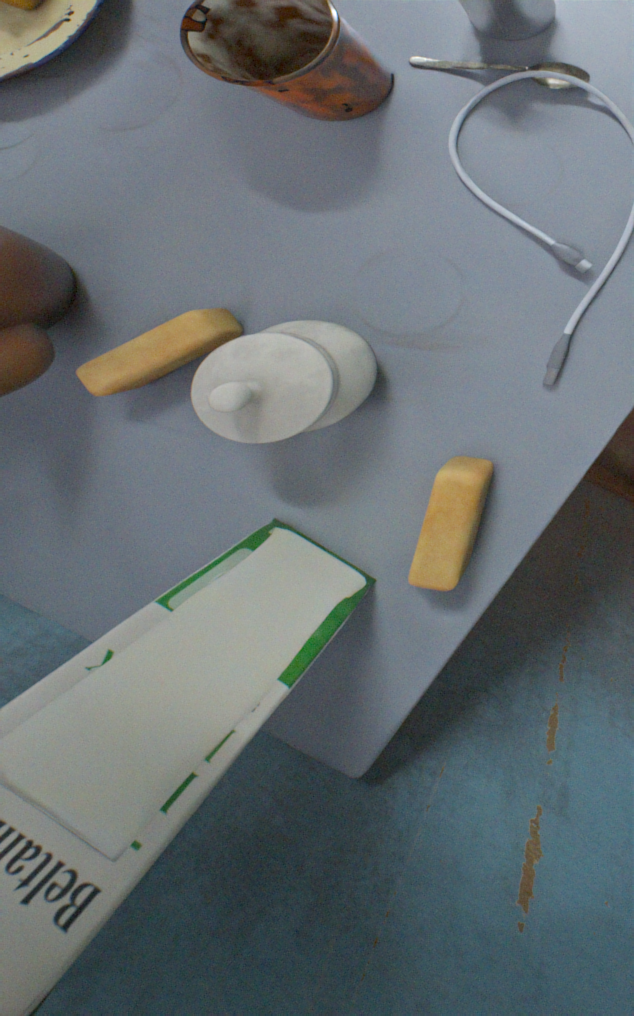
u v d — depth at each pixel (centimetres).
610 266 34.1
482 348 33.9
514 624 53.6
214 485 32.6
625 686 52.0
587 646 55.1
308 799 32.2
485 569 31.8
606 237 35.0
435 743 38.7
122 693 20.0
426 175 35.6
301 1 31.0
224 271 34.6
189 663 22.2
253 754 33.2
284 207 35.3
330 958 26.3
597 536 78.1
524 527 32.2
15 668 32.2
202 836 28.6
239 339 27.3
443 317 34.2
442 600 31.6
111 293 34.4
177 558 31.9
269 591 27.2
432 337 34.0
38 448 32.9
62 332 34.0
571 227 35.1
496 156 35.9
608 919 32.8
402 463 32.8
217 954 24.9
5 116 36.3
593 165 35.8
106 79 36.7
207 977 24.1
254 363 26.5
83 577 31.7
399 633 31.3
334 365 27.7
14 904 14.4
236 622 24.8
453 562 28.9
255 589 26.9
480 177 35.6
